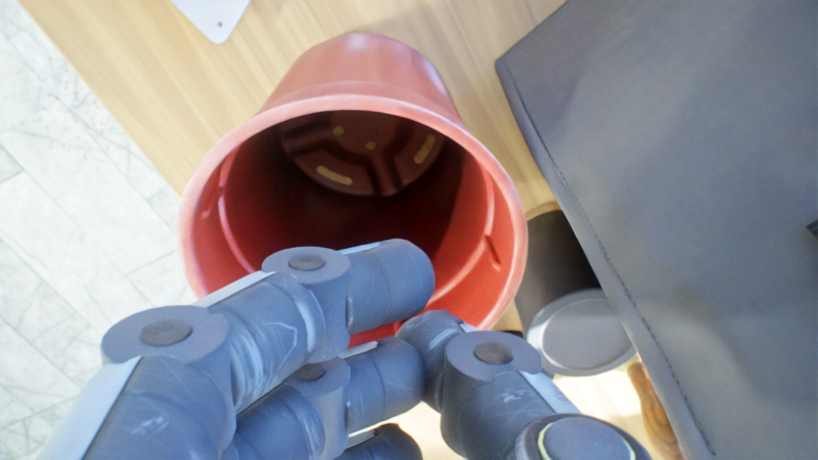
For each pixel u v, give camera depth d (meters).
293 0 0.396
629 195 0.238
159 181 1.380
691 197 0.219
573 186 0.268
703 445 0.179
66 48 0.411
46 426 1.806
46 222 1.436
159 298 1.556
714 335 0.191
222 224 0.340
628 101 0.268
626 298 0.225
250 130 0.268
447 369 0.169
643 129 0.252
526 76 0.342
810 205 0.188
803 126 0.204
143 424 0.096
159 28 0.405
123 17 0.401
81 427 0.096
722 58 0.243
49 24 0.403
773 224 0.193
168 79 0.423
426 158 0.452
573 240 0.432
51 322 1.597
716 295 0.195
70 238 1.460
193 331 0.122
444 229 0.397
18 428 1.810
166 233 1.453
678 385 0.197
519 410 0.149
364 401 0.166
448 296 0.363
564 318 0.405
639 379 0.454
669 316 0.209
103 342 0.117
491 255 0.332
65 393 1.734
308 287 0.145
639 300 0.220
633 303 0.222
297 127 0.439
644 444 0.624
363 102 0.262
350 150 0.443
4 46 1.220
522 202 0.475
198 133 0.444
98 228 1.445
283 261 0.155
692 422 0.186
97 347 1.643
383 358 0.173
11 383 1.713
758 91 0.223
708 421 0.183
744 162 0.212
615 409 0.597
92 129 1.313
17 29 1.203
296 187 0.439
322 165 0.455
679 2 0.281
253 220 0.375
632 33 0.293
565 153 0.278
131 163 1.356
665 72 0.261
